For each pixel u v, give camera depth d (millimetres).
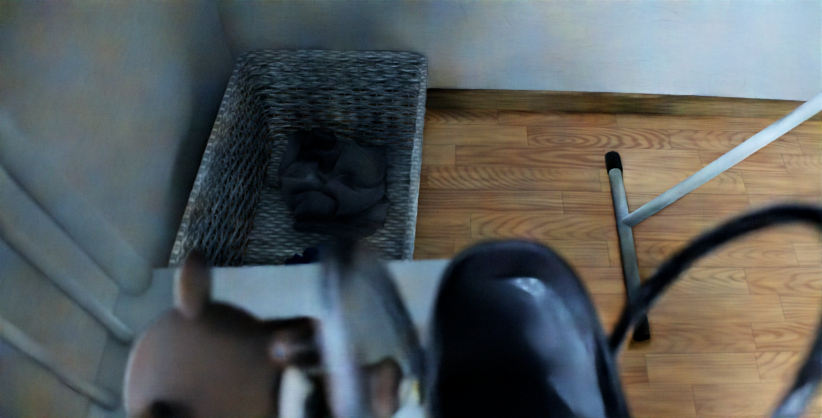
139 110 871
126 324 578
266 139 1255
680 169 1223
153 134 919
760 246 1113
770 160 1227
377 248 1145
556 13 1136
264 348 355
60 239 681
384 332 566
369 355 553
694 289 1071
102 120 769
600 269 1104
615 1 1103
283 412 350
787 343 1001
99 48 752
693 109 1288
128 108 838
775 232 1128
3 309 578
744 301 1051
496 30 1177
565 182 1216
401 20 1171
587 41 1183
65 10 671
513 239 409
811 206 205
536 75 1263
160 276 607
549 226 1160
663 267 313
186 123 1044
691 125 1288
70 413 692
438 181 1230
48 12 639
